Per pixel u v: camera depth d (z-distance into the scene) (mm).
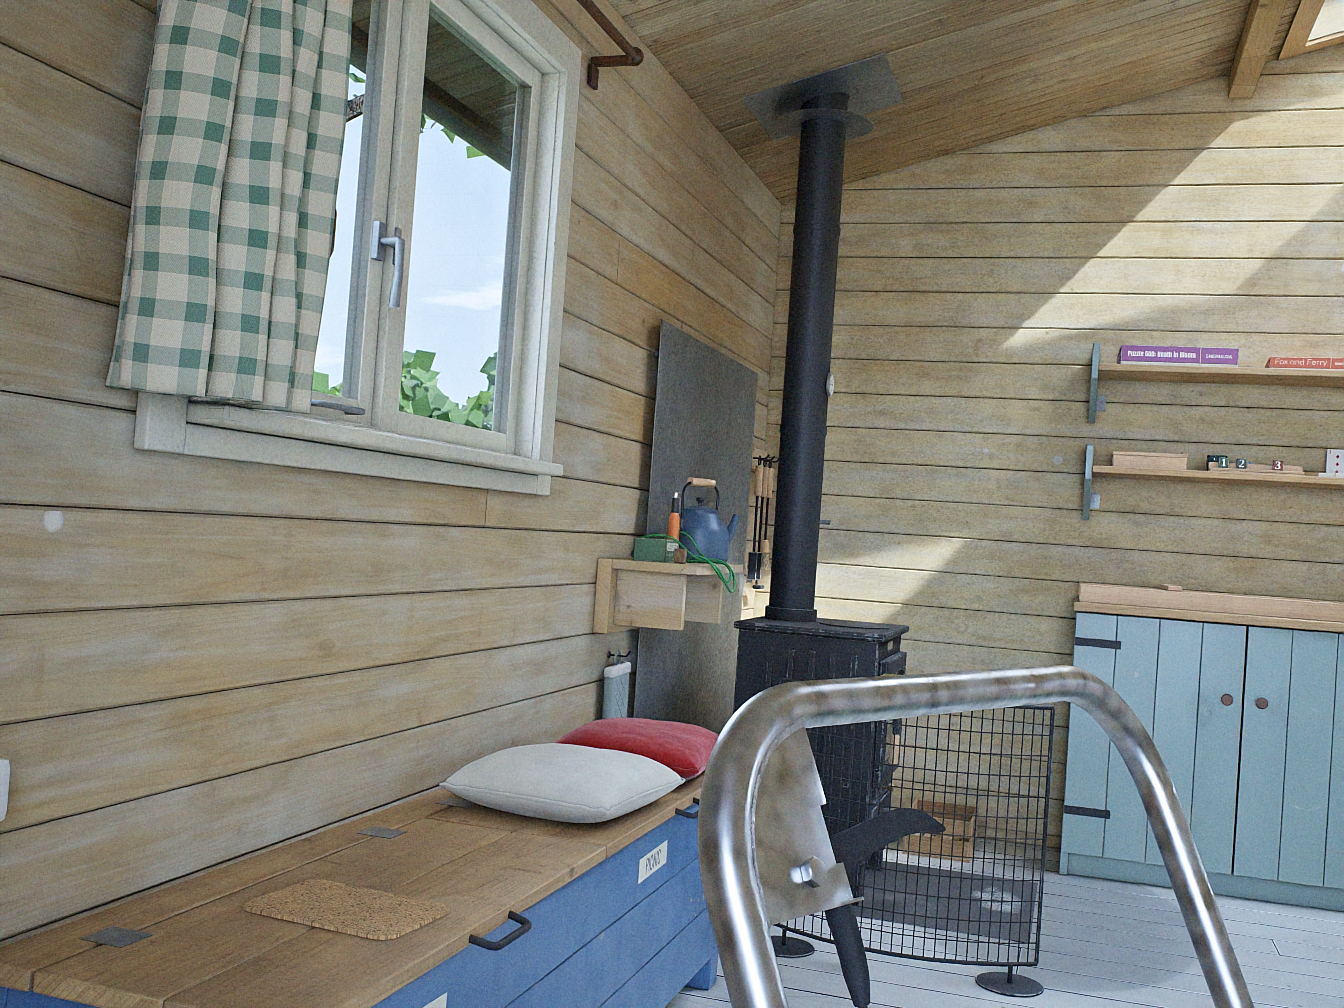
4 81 1300
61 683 1423
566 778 2053
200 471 1627
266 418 1627
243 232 1470
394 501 2090
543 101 2606
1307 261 3963
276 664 1806
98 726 1482
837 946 529
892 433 4325
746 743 523
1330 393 3928
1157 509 4063
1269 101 4014
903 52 3420
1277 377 3807
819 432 3559
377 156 2038
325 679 1928
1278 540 3955
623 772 2123
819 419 3562
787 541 3549
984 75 3690
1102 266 4144
